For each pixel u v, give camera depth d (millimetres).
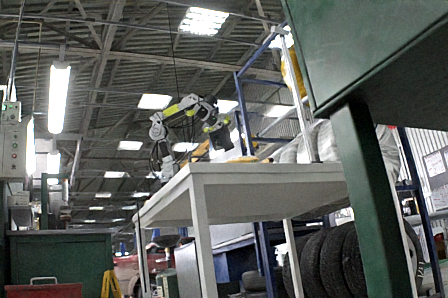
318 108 444
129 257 7451
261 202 1802
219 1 8449
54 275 2125
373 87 389
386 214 376
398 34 331
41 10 6670
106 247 2316
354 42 386
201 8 5242
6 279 1972
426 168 6946
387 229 369
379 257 362
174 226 1936
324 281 2135
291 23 492
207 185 1201
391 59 340
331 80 421
